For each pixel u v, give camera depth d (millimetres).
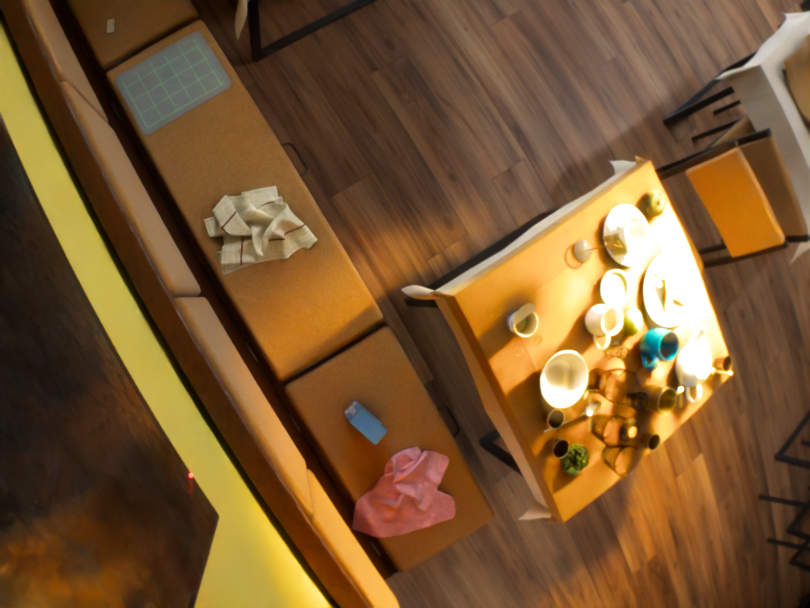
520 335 1237
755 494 1931
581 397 1284
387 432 1563
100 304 849
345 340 1595
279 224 1590
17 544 217
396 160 2118
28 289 415
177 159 1650
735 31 2197
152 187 1690
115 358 527
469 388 2026
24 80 1118
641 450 1263
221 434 1107
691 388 1279
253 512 957
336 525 1230
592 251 1320
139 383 811
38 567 220
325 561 1004
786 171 1250
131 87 1672
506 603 1918
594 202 1338
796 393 1985
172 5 1704
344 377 1582
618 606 1894
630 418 1270
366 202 2102
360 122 2134
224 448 1059
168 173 1646
